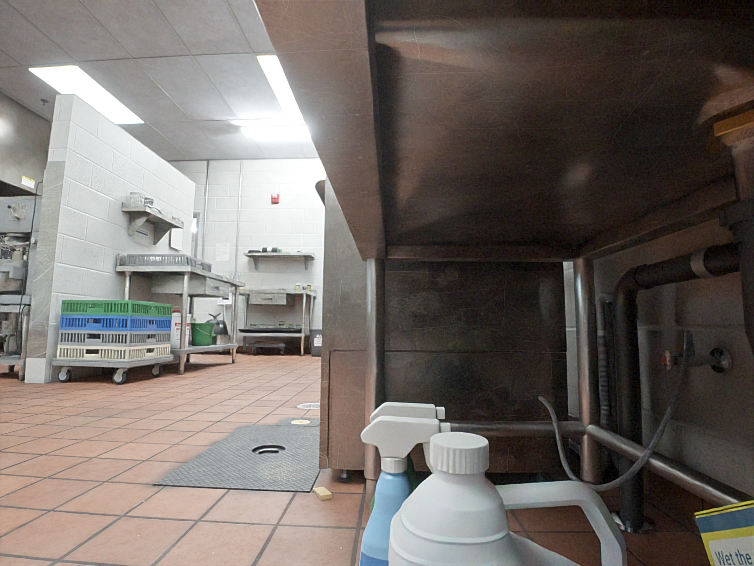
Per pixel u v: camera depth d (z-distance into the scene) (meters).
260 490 0.917
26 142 4.582
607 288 1.099
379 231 0.637
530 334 0.965
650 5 0.234
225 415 1.692
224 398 2.093
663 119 0.340
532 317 0.970
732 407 0.675
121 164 3.186
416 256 0.876
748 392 0.643
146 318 2.677
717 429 0.707
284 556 0.648
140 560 0.621
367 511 0.818
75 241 2.714
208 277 3.722
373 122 0.297
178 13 3.216
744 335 0.654
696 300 0.766
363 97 0.265
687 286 0.791
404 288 0.992
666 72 0.276
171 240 3.923
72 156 2.672
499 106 0.327
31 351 2.475
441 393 0.963
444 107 0.331
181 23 3.328
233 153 5.927
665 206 0.573
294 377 3.022
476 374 0.964
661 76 0.281
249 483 0.949
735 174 0.325
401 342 0.977
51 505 0.798
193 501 0.847
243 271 5.939
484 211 0.625
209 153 5.924
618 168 0.448
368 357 0.863
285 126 5.087
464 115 0.343
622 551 0.273
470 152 0.416
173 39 3.521
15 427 1.391
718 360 0.692
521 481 0.983
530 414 0.948
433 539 0.259
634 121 0.345
